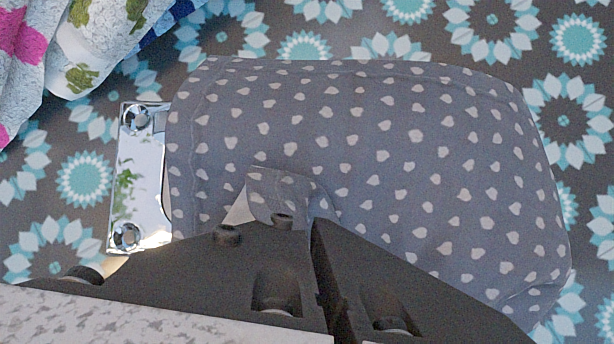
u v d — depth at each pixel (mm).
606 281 164
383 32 181
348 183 133
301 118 129
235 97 133
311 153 129
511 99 144
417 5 183
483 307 76
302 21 182
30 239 170
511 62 178
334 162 130
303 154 129
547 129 174
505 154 133
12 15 134
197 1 180
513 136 136
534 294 149
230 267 70
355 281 75
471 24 181
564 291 164
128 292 55
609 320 162
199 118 129
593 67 177
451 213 130
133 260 65
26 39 146
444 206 130
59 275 168
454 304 74
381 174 130
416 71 140
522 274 129
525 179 134
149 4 152
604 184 170
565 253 134
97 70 152
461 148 128
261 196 103
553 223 134
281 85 137
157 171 158
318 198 128
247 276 68
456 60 179
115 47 150
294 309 65
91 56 147
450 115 129
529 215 132
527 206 132
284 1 184
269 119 129
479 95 138
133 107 163
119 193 157
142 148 160
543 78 177
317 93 133
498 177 131
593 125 174
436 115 129
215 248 77
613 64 177
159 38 182
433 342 59
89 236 170
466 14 182
